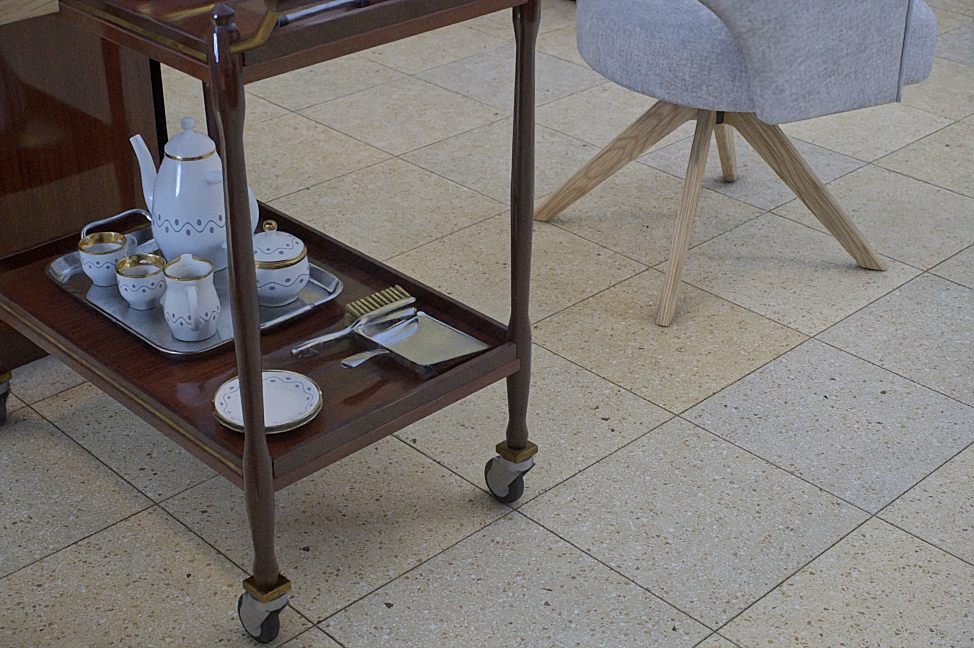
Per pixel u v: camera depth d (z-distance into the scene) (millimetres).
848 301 2496
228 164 1440
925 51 2389
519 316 1838
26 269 2056
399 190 2867
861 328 2416
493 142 3079
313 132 3117
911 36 2363
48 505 1981
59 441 2113
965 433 2152
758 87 2228
